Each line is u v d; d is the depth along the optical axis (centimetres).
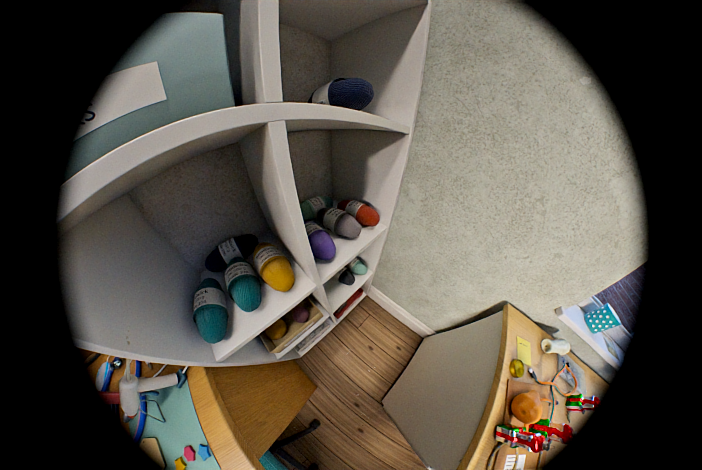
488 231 26.4
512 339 17.2
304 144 37.3
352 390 53.2
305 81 22.8
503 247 24.3
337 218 38.5
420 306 64.9
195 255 25.8
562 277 11.1
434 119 22.1
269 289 28.9
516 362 12.0
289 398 28.5
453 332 47.8
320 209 45.1
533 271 18.3
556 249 12.0
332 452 22.9
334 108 11.3
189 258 24.3
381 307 95.7
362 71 20.4
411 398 32.6
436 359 43.1
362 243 42.0
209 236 28.0
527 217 16.7
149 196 10.6
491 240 26.5
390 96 22.0
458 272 39.4
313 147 40.3
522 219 17.9
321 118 11.2
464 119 17.5
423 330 71.5
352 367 64.2
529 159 11.6
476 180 23.3
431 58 12.0
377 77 20.0
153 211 12.4
